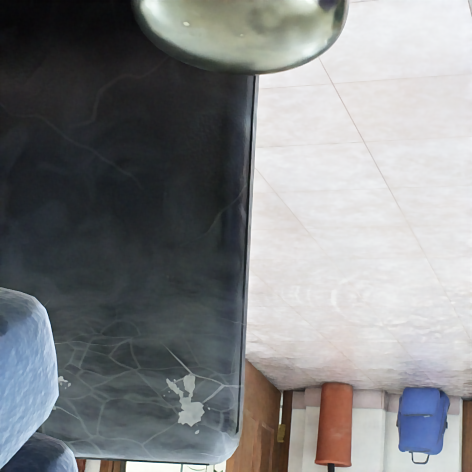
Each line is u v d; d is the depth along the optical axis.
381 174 2.588
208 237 0.424
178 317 0.422
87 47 0.458
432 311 3.854
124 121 0.445
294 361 5.008
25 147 0.457
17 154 0.458
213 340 0.416
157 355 0.423
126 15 0.455
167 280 0.426
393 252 3.198
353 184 2.670
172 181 0.433
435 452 5.253
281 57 0.257
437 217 2.857
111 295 0.433
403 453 5.540
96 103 0.451
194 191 0.429
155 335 0.424
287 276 3.564
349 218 2.928
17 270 0.448
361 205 2.817
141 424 0.422
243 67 0.264
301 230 3.069
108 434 0.427
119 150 0.443
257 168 2.621
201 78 0.438
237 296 0.424
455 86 2.096
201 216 0.427
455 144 2.372
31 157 0.455
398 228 2.975
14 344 0.095
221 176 0.427
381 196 2.737
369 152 2.460
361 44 1.963
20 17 0.471
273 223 3.029
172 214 0.431
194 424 0.414
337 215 2.912
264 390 5.405
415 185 2.640
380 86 2.124
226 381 0.415
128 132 0.443
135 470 8.716
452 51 1.959
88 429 0.430
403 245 3.123
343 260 3.325
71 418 0.433
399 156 2.468
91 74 0.454
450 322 3.992
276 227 3.062
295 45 0.251
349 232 3.048
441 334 4.198
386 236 3.054
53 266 0.443
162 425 0.419
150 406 0.421
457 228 2.931
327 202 2.817
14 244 0.451
